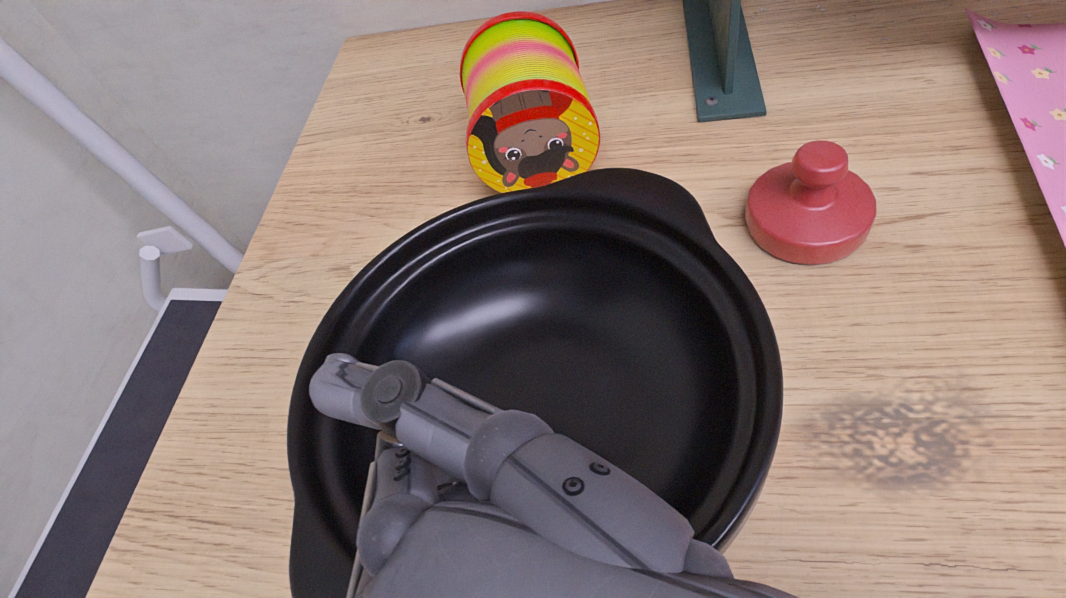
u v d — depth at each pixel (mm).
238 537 285
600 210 291
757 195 328
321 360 263
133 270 647
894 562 231
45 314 550
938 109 370
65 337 568
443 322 311
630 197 281
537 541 89
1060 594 216
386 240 387
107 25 566
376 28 552
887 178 344
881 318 293
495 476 102
